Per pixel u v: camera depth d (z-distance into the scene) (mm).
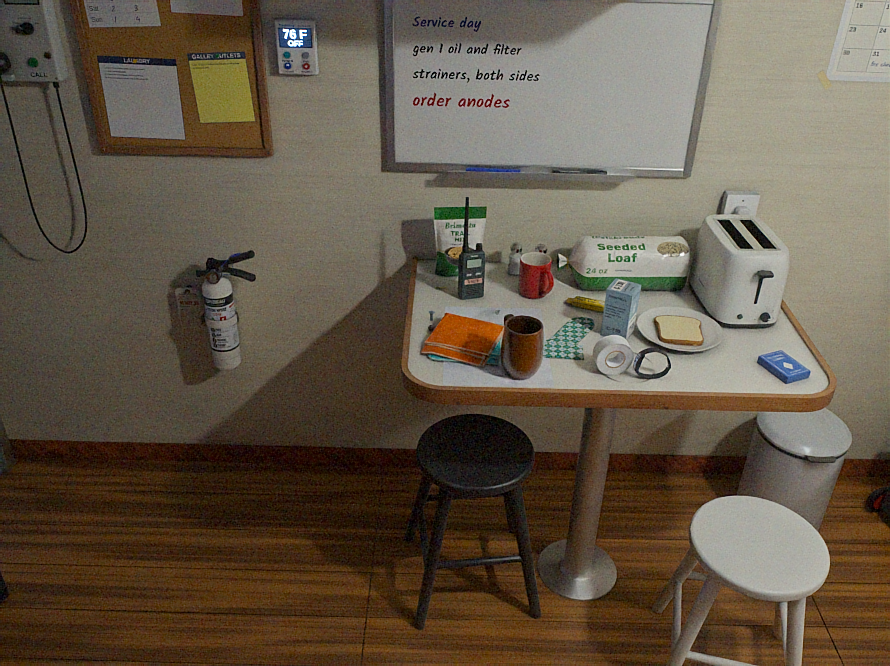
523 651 2041
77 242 2228
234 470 2594
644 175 2088
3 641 2033
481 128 2034
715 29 1898
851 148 2062
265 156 2073
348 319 2346
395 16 1897
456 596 2184
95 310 2341
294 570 2250
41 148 2088
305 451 2596
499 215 2171
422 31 1914
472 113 2015
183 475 2569
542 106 2003
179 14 1899
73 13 1895
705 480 2596
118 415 2540
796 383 1767
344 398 2494
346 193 2143
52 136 2071
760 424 2261
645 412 2508
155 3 1886
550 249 2221
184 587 2191
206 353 2414
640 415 2514
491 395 1714
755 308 1924
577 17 1893
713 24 1892
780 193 2128
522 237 2204
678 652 1814
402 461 2613
